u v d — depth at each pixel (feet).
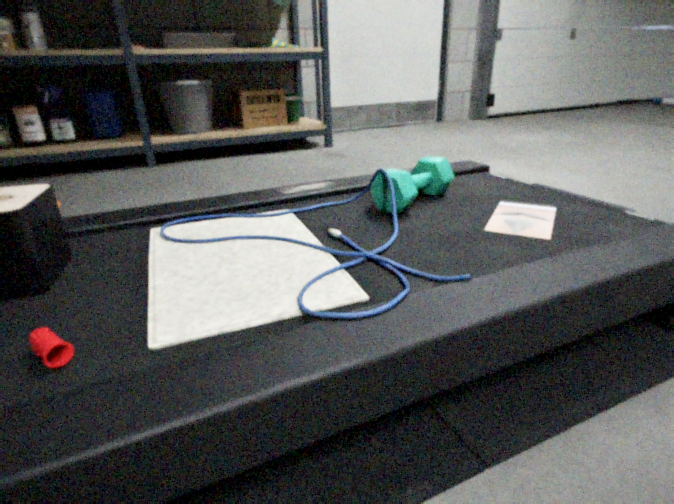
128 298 1.803
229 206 2.848
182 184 5.465
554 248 2.157
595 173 5.388
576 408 1.804
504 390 1.909
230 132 6.867
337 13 8.350
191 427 1.134
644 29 11.662
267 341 1.430
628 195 4.520
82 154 6.021
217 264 2.057
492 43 9.616
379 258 2.006
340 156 6.823
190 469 1.182
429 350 1.436
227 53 6.352
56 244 2.019
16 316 1.696
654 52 12.149
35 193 1.931
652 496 1.462
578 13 10.502
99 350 1.476
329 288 1.809
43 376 1.361
